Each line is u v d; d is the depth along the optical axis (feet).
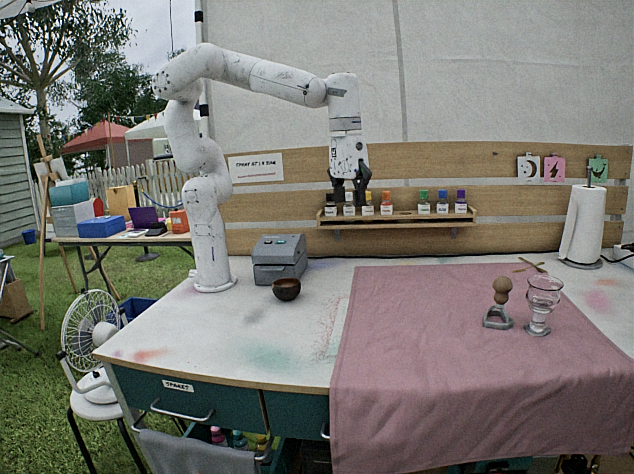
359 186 2.518
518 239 3.337
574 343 1.707
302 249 3.291
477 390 1.547
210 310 2.664
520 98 3.554
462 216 3.153
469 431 1.610
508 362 1.689
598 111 3.352
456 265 3.196
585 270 2.683
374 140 4.042
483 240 3.417
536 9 3.199
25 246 15.638
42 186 7.592
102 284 9.849
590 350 1.607
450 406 1.578
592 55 3.194
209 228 2.923
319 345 2.108
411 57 3.693
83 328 2.901
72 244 6.004
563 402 1.473
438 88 3.732
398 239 3.589
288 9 3.782
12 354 5.834
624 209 2.982
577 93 3.360
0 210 15.192
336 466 1.714
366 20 3.667
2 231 15.303
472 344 1.923
